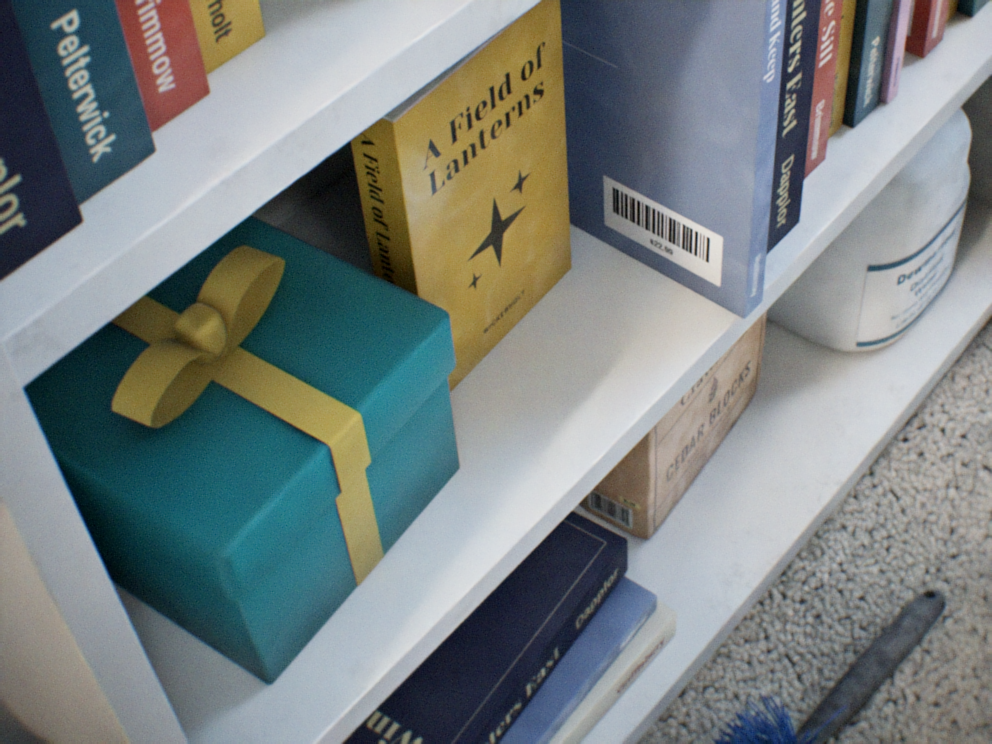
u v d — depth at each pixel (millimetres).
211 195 396
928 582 1044
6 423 361
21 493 376
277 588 569
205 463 551
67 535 397
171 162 402
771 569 954
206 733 579
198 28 416
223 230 406
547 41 648
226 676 598
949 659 1000
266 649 579
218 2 418
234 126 412
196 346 572
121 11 381
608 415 691
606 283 750
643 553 963
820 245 781
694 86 657
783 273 756
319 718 584
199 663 602
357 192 800
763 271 723
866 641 1012
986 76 885
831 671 996
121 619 433
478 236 665
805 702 980
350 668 600
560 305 740
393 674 605
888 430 1033
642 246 750
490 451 678
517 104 648
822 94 769
